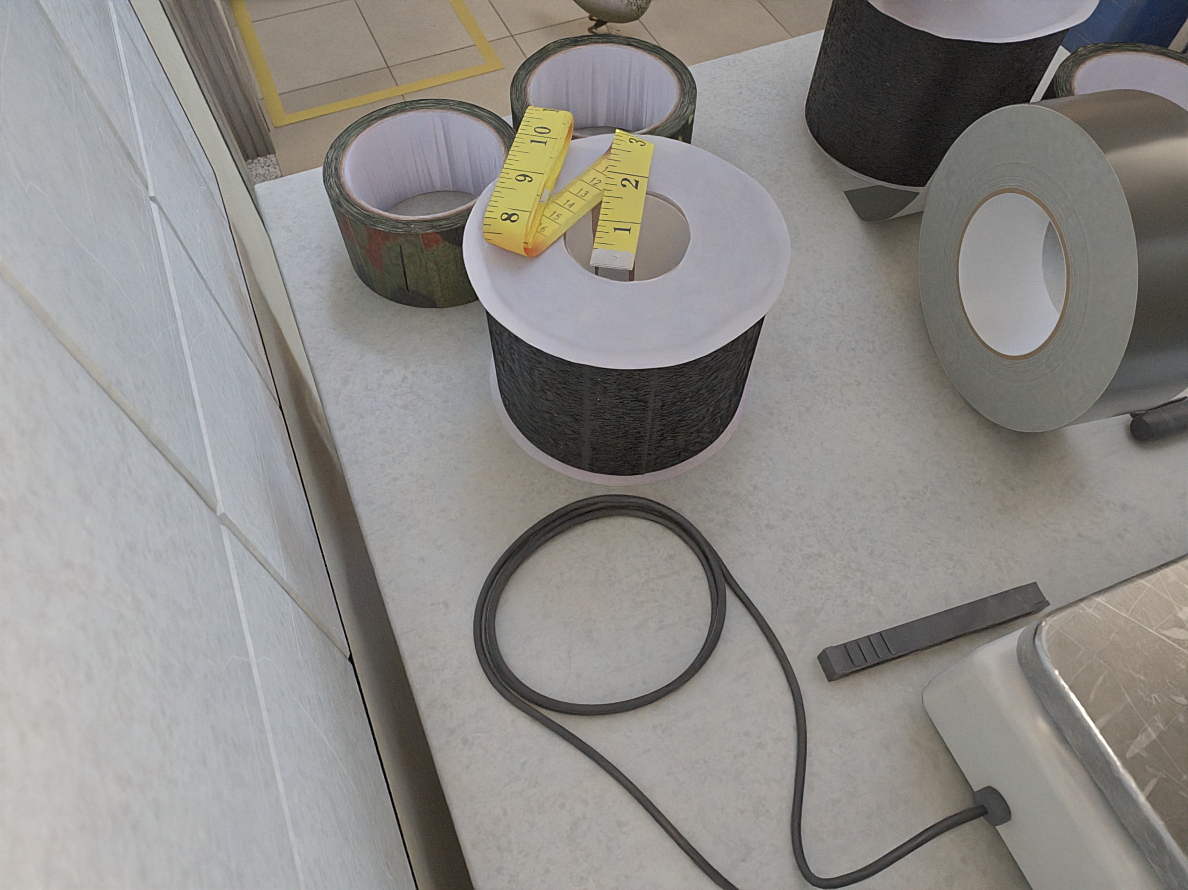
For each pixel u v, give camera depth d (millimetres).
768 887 316
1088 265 330
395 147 485
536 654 365
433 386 442
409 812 361
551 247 356
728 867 320
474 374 447
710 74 587
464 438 425
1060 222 341
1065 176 333
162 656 152
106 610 136
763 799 333
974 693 296
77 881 101
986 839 325
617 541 394
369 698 368
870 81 482
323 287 480
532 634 370
